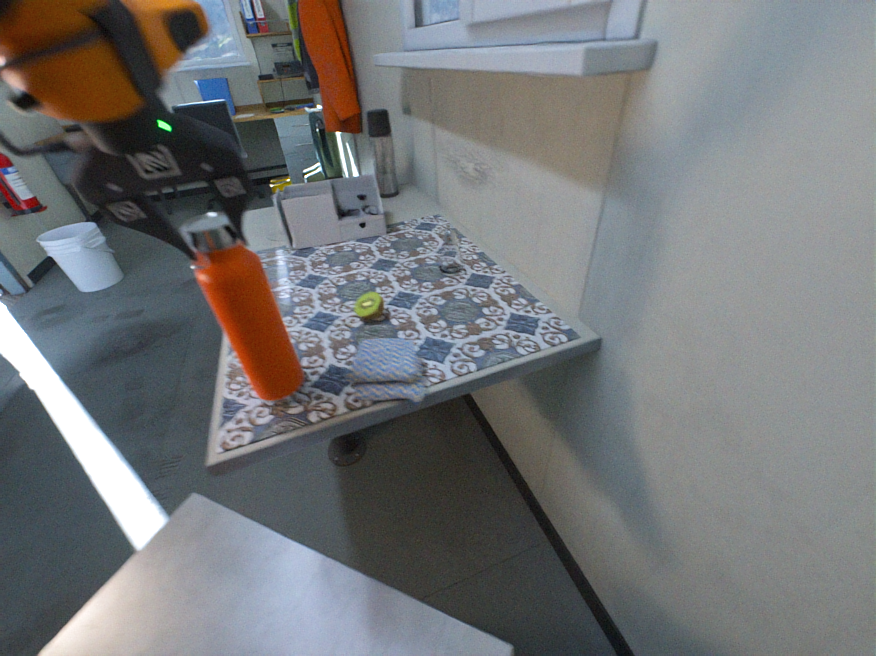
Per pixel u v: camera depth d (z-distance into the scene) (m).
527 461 1.075
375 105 1.637
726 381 0.444
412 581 1.003
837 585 0.388
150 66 0.238
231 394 0.579
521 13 0.571
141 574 0.453
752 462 0.440
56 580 1.064
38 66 0.207
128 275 2.614
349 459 1.307
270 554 0.462
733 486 0.472
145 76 0.238
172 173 0.314
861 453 0.340
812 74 0.306
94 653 0.395
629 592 0.756
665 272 0.484
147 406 1.588
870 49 0.273
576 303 0.674
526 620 0.920
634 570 0.720
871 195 0.292
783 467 0.408
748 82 0.348
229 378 0.608
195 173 0.322
